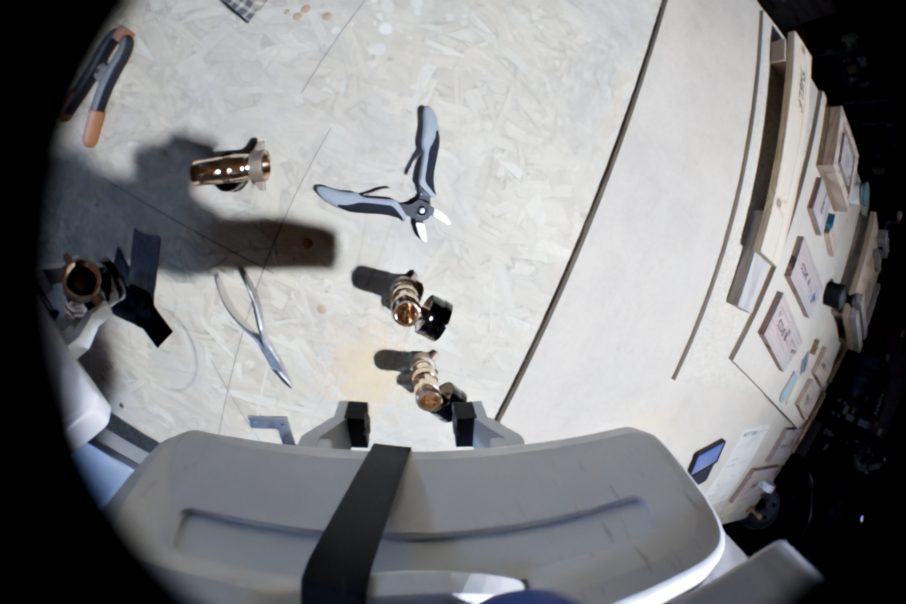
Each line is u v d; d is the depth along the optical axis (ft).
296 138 1.007
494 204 1.249
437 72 1.092
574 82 1.232
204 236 0.966
